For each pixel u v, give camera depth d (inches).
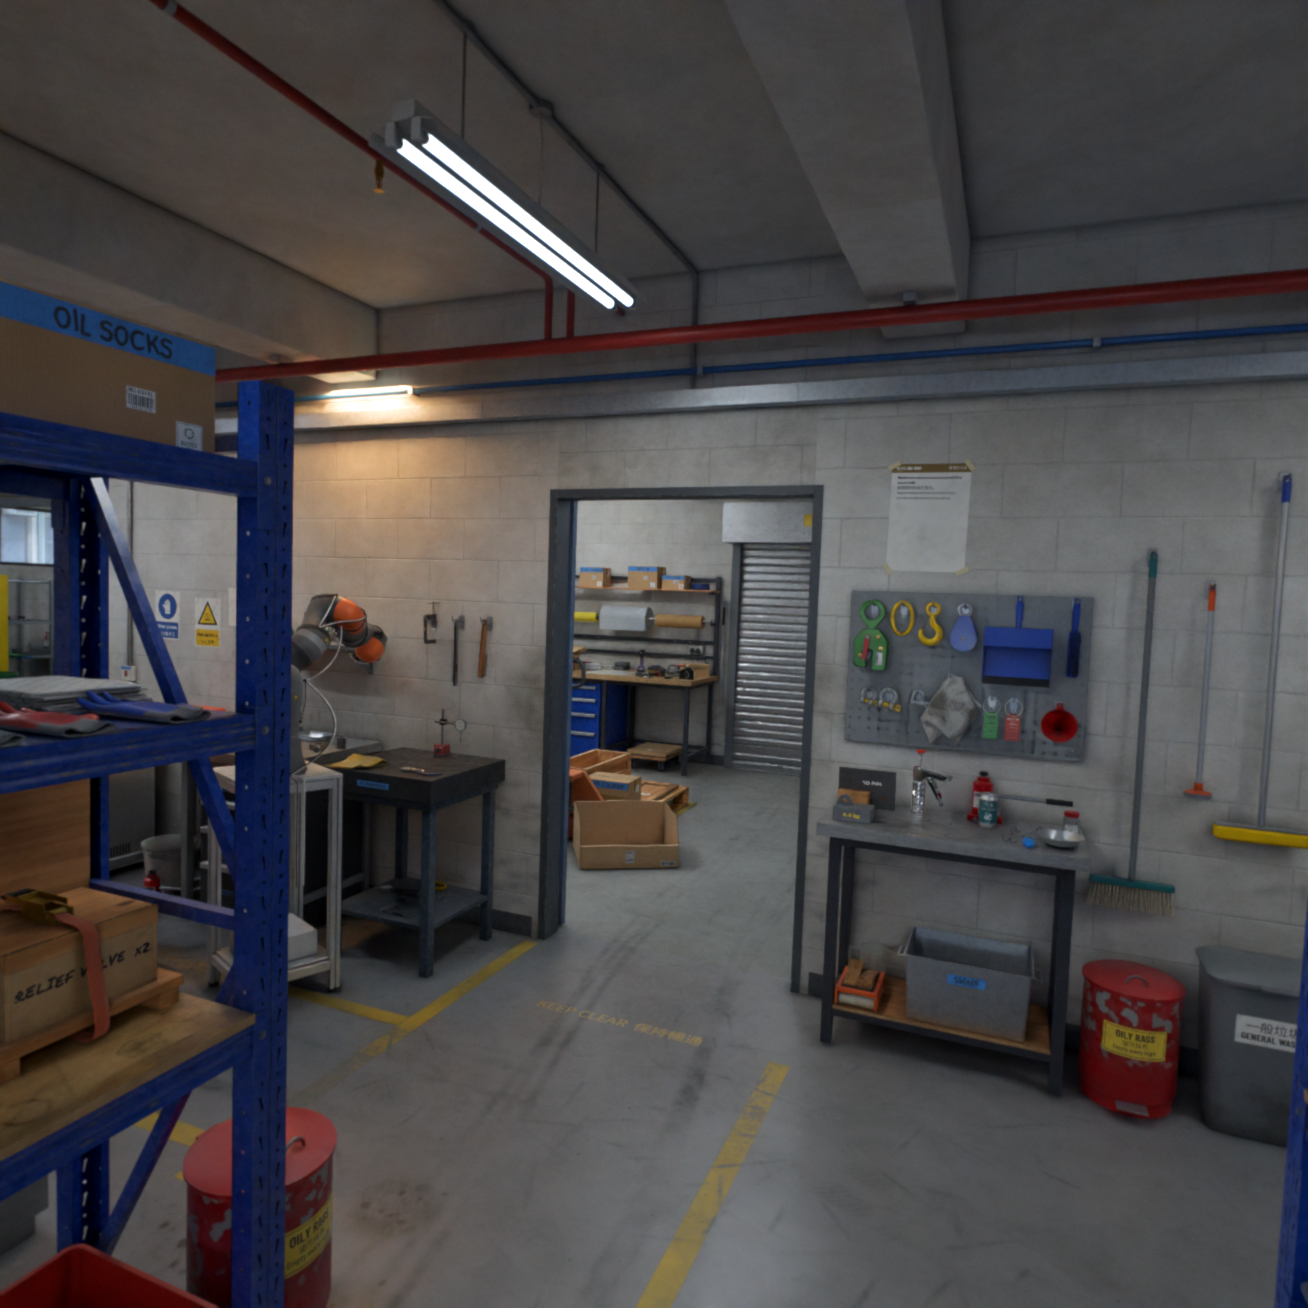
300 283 155.36
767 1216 93.10
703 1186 97.47
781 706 333.69
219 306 140.17
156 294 130.00
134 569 67.75
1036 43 85.51
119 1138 102.26
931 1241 90.29
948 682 132.09
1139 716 123.59
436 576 171.54
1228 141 101.86
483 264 148.38
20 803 64.93
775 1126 109.13
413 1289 81.73
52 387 50.60
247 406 60.11
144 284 128.16
